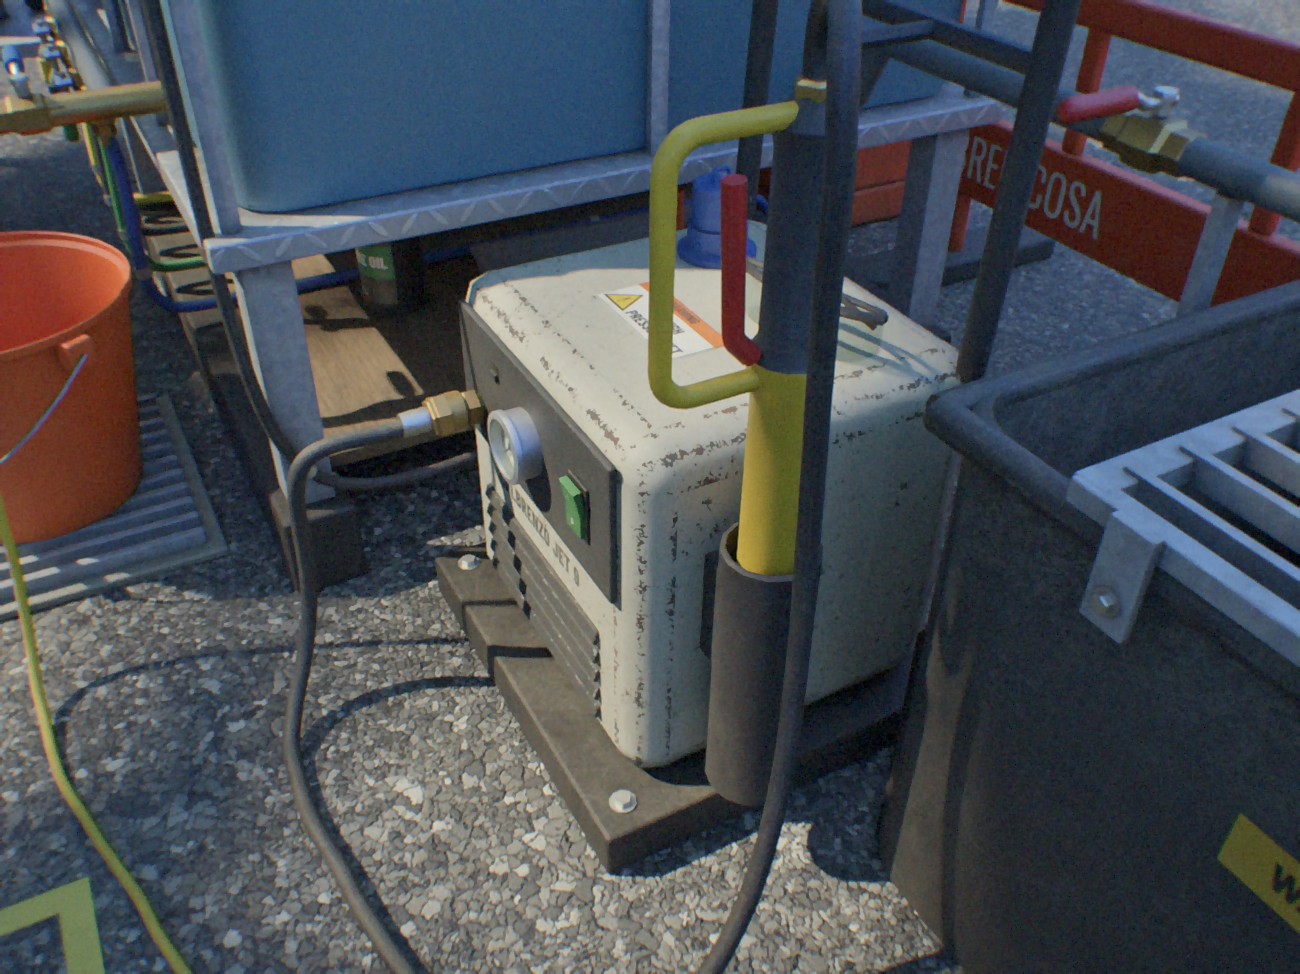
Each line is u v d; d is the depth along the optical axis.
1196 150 0.850
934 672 0.822
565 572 0.969
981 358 0.887
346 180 1.070
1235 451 0.659
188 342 1.674
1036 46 0.760
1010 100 0.995
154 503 1.358
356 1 0.990
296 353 1.123
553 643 1.048
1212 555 0.573
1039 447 0.792
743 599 0.786
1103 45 1.548
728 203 0.616
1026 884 0.793
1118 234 1.602
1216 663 0.591
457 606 1.198
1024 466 0.669
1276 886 0.596
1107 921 0.727
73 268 1.338
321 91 1.016
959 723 0.811
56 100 1.141
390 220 1.070
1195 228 1.491
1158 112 0.876
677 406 0.674
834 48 0.513
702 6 1.153
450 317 1.537
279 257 1.037
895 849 0.943
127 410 1.289
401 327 1.513
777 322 0.673
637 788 0.984
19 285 1.350
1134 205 1.565
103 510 1.306
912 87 1.341
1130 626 0.615
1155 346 0.796
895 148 2.029
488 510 1.112
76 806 1.010
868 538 0.942
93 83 1.192
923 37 0.852
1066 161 1.648
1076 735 0.703
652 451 0.799
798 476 0.735
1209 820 0.626
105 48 1.499
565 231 1.657
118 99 1.163
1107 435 0.826
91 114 1.158
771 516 0.752
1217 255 0.866
